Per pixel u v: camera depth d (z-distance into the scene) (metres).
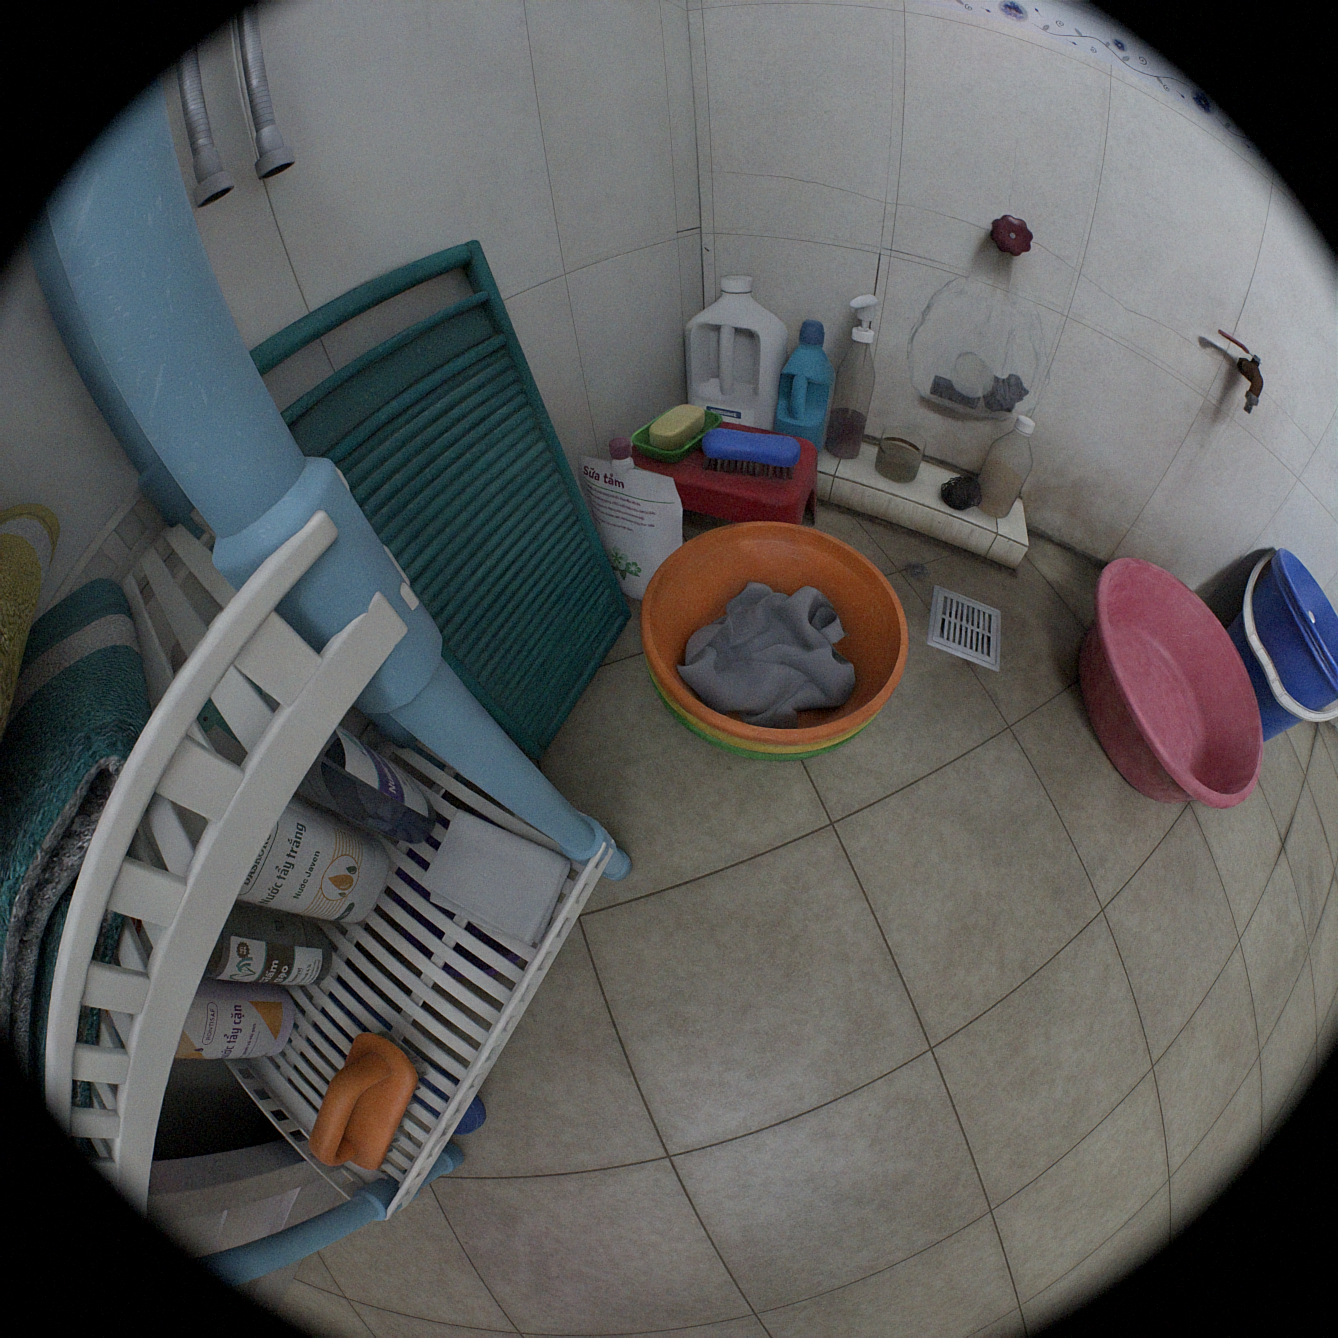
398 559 0.333
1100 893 0.382
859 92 0.284
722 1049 0.362
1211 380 0.300
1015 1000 0.338
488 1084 0.336
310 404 0.222
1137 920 0.344
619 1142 0.301
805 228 0.522
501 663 0.469
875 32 0.177
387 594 0.100
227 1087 0.204
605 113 0.292
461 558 0.389
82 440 0.092
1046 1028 0.306
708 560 0.558
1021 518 0.676
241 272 0.139
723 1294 0.156
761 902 0.450
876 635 0.495
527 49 0.163
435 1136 0.195
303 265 0.176
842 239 0.513
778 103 0.345
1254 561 0.412
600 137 0.315
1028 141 0.226
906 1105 0.295
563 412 0.522
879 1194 0.228
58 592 0.101
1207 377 0.303
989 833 0.459
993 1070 0.294
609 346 0.542
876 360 0.664
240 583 0.069
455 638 0.406
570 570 0.532
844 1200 0.232
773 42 0.247
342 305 0.209
